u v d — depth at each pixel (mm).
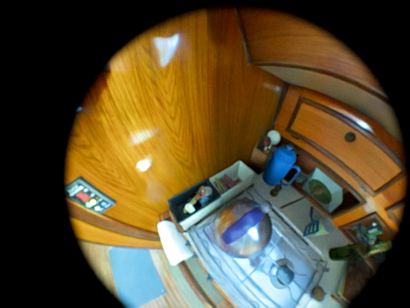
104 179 119
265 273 215
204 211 347
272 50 114
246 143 435
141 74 77
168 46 69
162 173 240
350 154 235
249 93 250
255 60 159
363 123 162
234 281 217
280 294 185
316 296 152
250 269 247
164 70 96
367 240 274
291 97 325
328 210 439
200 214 339
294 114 344
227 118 272
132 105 100
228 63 150
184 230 314
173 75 113
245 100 262
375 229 228
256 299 177
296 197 506
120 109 88
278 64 140
